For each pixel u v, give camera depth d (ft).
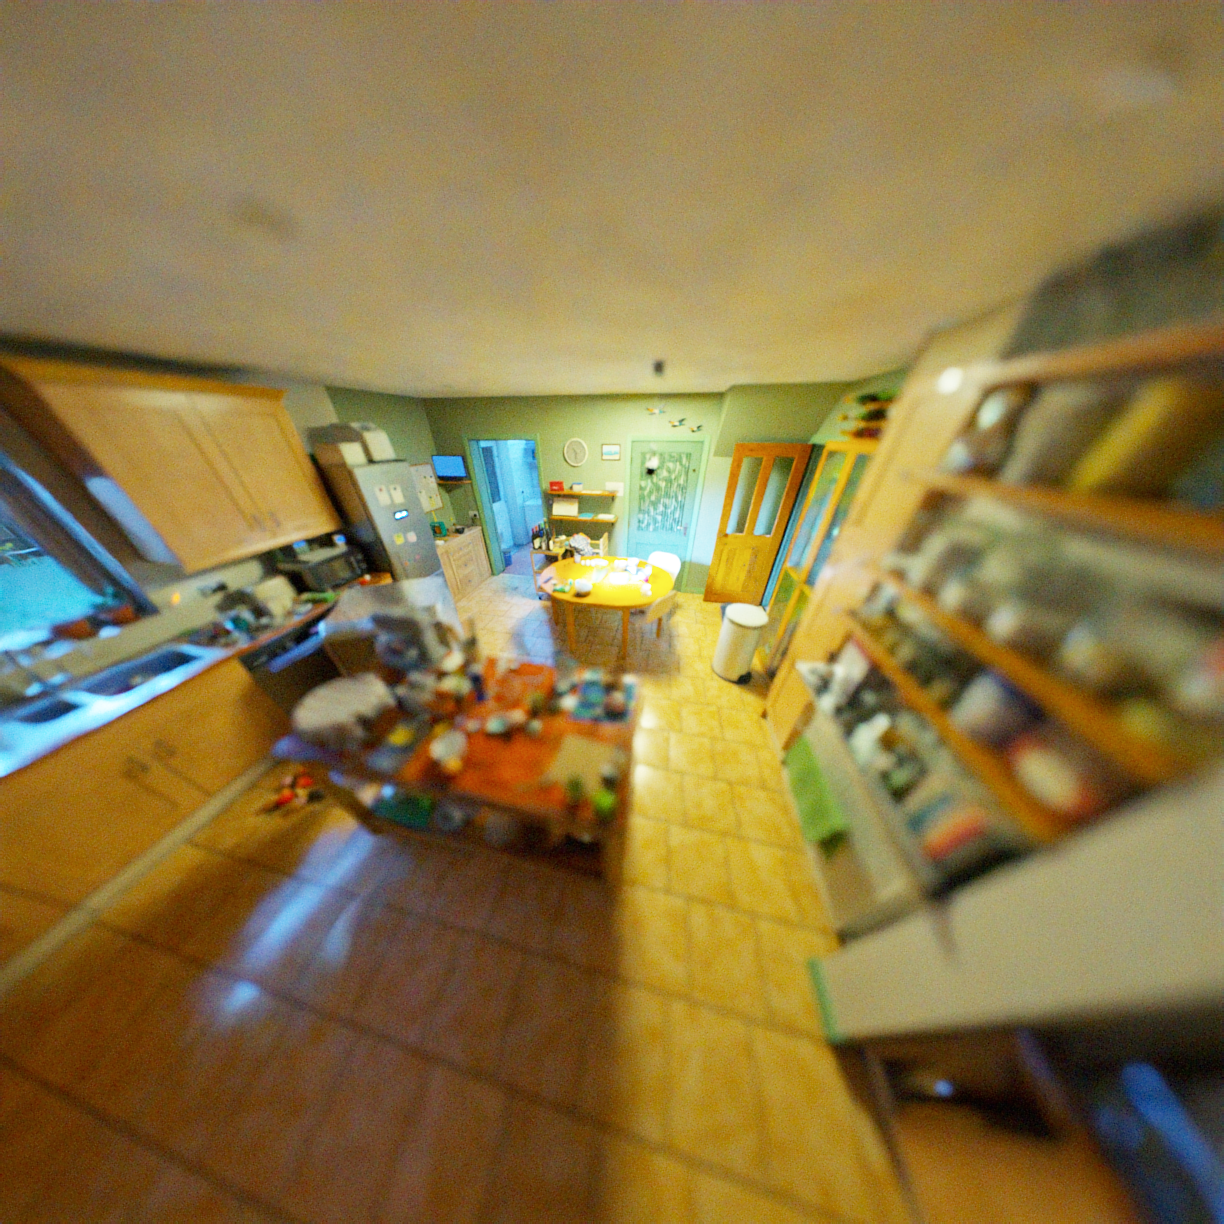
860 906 3.865
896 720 4.082
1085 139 1.369
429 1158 3.174
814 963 4.149
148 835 5.085
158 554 5.666
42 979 4.185
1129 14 0.959
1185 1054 1.804
